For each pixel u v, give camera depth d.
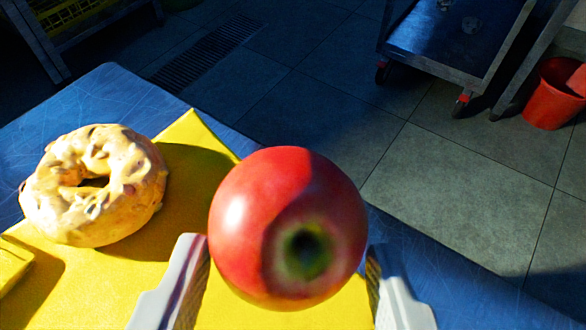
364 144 1.398
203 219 0.246
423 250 0.236
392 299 0.127
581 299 1.062
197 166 0.272
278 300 0.135
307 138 1.414
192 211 0.250
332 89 1.578
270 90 1.572
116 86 0.325
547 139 1.418
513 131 1.442
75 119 0.301
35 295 0.216
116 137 0.248
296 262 0.137
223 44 1.758
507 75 1.638
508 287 0.222
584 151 1.384
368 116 1.485
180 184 0.263
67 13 1.587
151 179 0.235
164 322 0.115
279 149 0.149
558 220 1.212
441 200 1.254
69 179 0.240
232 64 1.672
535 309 0.215
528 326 0.209
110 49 1.731
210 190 0.260
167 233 0.241
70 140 0.249
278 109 1.506
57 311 0.211
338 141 1.406
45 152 0.281
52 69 1.475
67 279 0.222
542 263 1.125
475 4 1.640
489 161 1.354
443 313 0.213
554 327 0.209
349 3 1.978
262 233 0.127
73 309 0.212
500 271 1.109
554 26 1.121
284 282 0.133
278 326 0.207
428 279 0.225
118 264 0.228
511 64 1.683
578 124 1.465
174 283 0.128
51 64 1.462
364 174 1.316
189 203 0.254
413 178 1.307
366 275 0.160
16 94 1.547
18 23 1.300
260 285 0.131
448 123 1.465
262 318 0.210
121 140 0.247
